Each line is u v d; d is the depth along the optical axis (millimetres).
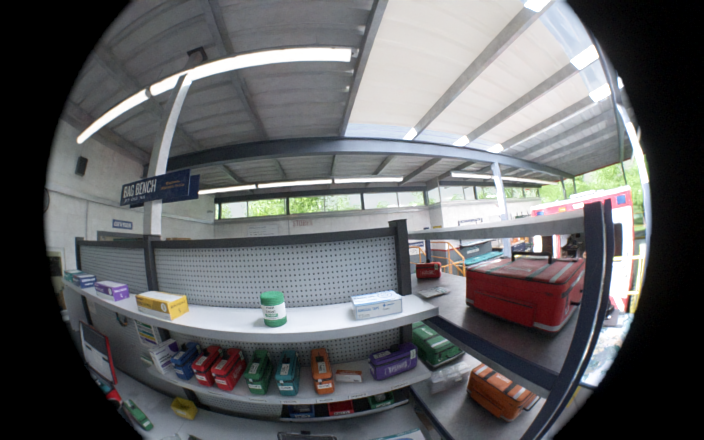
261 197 5129
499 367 276
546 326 278
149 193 606
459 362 885
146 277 578
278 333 465
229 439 323
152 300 412
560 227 196
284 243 719
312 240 739
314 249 756
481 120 2269
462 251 5171
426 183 6026
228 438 328
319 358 576
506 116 1834
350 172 4592
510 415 265
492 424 299
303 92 1719
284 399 440
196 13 490
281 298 555
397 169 4668
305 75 1475
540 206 2617
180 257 642
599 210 111
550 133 2131
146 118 1222
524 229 284
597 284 100
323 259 756
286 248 737
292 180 3647
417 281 1290
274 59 853
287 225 5133
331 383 495
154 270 588
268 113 1971
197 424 329
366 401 635
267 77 1406
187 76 724
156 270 600
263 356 583
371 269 782
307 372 629
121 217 1471
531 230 266
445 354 913
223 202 4927
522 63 968
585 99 840
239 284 682
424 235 712
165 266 616
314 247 757
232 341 633
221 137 2229
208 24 574
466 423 380
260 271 707
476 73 1215
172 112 686
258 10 686
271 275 712
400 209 5736
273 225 5053
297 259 739
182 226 3224
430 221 5856
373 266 785
